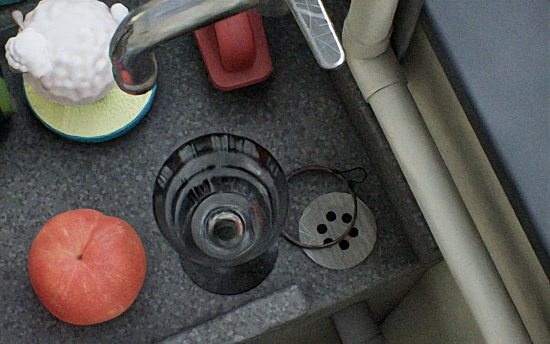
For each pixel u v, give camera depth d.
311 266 0.863
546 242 0.615
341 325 0.982
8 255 0.863
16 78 0.897
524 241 0.686
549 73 0.638
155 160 0.882
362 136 0.868
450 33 0.644
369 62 0.719
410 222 0.828
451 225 0.696
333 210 0.873
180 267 0.862
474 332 0.914
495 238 0.744
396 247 0.867
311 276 0.861
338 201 0.874
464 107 0.650
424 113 0.787
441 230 0.699
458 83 0.642
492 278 0.689
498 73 0.638
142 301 0.856
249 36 0.825
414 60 0.757
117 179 0.878
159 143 0.886
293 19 0.912
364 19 0.665
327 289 0.859
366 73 0.720
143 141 0.886
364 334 0.977
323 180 0.880
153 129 0.888
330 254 0.865
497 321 0.682
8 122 0.888
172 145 0.885
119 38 0.561
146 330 0.850
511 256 0.726
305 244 0.860
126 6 0.913
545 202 0.620
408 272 0.871
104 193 0.875
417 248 0.841
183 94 0.895
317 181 0.879
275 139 0.887
